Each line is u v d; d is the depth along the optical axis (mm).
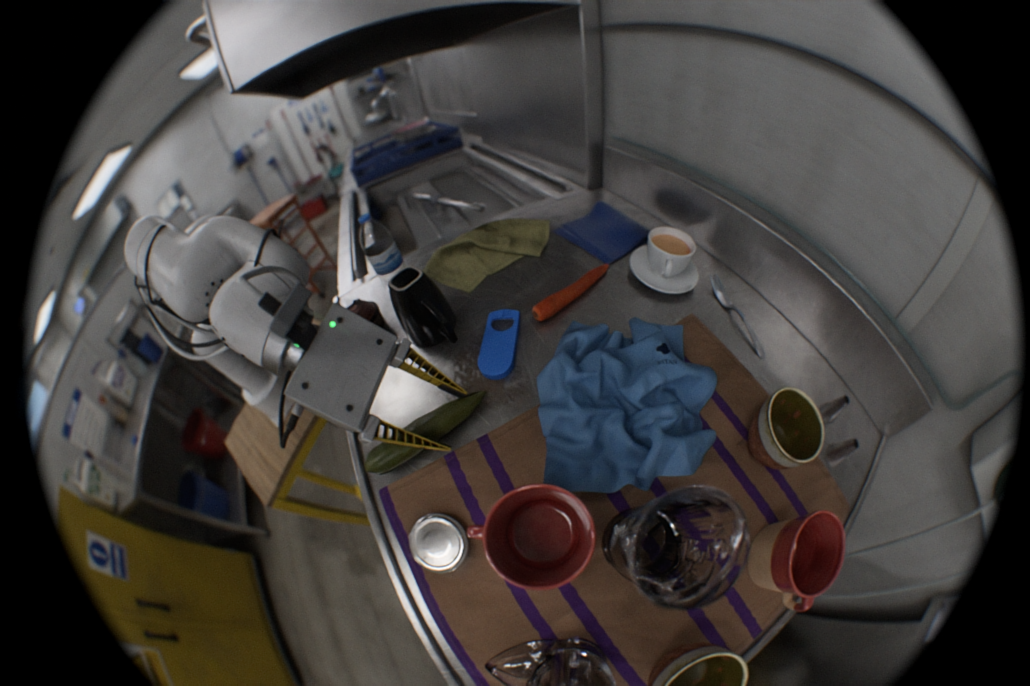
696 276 418
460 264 509
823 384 288
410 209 929
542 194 679
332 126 2728
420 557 240
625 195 600
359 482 296
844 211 199
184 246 139
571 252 504
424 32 583
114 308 485
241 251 189
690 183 424
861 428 230
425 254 559
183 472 836
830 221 229
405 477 305
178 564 340
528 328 413
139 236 98
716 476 260
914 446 142
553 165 730
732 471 259
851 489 191
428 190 1010
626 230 495
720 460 270
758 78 194
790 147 227
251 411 523
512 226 547
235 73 129
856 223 189
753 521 219
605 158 582
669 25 226
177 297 139
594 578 222
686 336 372
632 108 440
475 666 172
